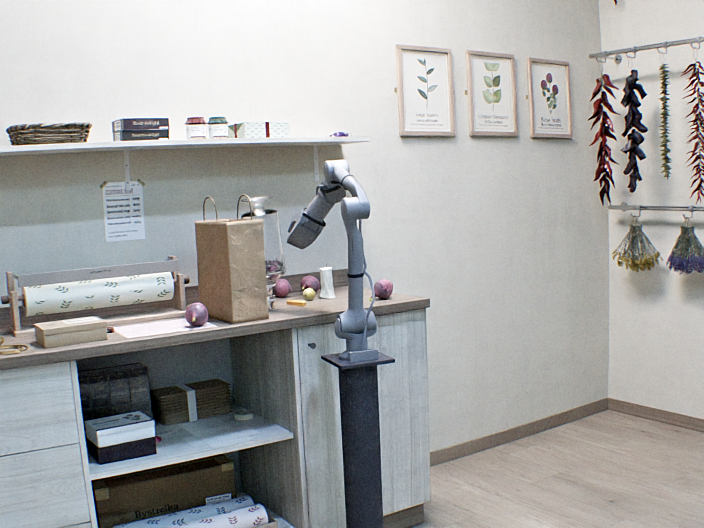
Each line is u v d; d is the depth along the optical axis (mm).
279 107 3027
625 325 4127
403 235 3398
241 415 2752
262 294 2481
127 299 2527
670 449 3539
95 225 2663
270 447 2758
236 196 2955
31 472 2083
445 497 3191
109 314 2693
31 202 2531
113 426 2334
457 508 3070
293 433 2595
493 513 2997
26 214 2524
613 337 4204
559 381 4027
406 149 3376
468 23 3525
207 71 2850
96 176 2651
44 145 2335
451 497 3187
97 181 2655
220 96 2887
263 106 2989
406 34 3336
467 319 3635
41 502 2102
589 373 4160
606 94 3771
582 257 4057
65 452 2137
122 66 2669
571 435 3872
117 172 2693
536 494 3154
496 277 3719
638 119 3649
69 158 2593
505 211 3723
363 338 2308
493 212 3680
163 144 2555
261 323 2436
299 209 3109
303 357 2556
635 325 4069
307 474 2595
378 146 3295
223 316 2477
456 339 3607
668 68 3712
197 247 2596
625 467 3368
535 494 3155
